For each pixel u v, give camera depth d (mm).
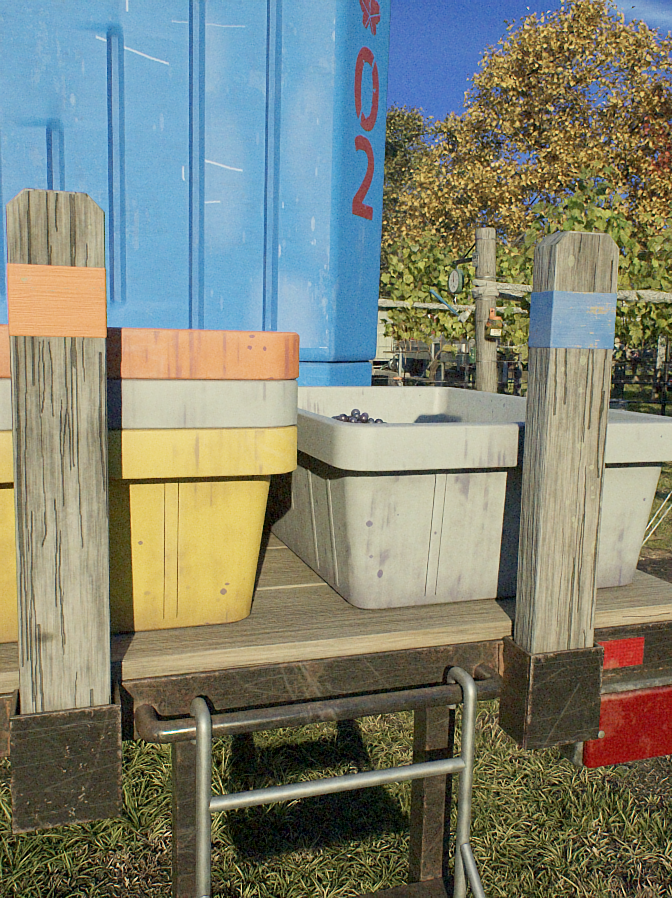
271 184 1348
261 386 663
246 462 667
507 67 23888
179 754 670
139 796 1409
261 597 812
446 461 727
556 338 686
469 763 695
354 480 741
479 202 23332
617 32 21603
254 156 1321
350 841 1346
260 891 1209
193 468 654
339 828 1379
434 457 722
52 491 570
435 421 1346
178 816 677
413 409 1334
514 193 21741
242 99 1302
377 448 703
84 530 581
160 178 1279
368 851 1321
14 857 1276
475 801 1467
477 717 1776
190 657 664
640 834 1383
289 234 1358
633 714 816
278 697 692
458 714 1789
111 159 1259
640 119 23380
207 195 1306
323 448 745
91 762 597
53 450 567
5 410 604
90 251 558
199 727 614
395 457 710
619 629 801
